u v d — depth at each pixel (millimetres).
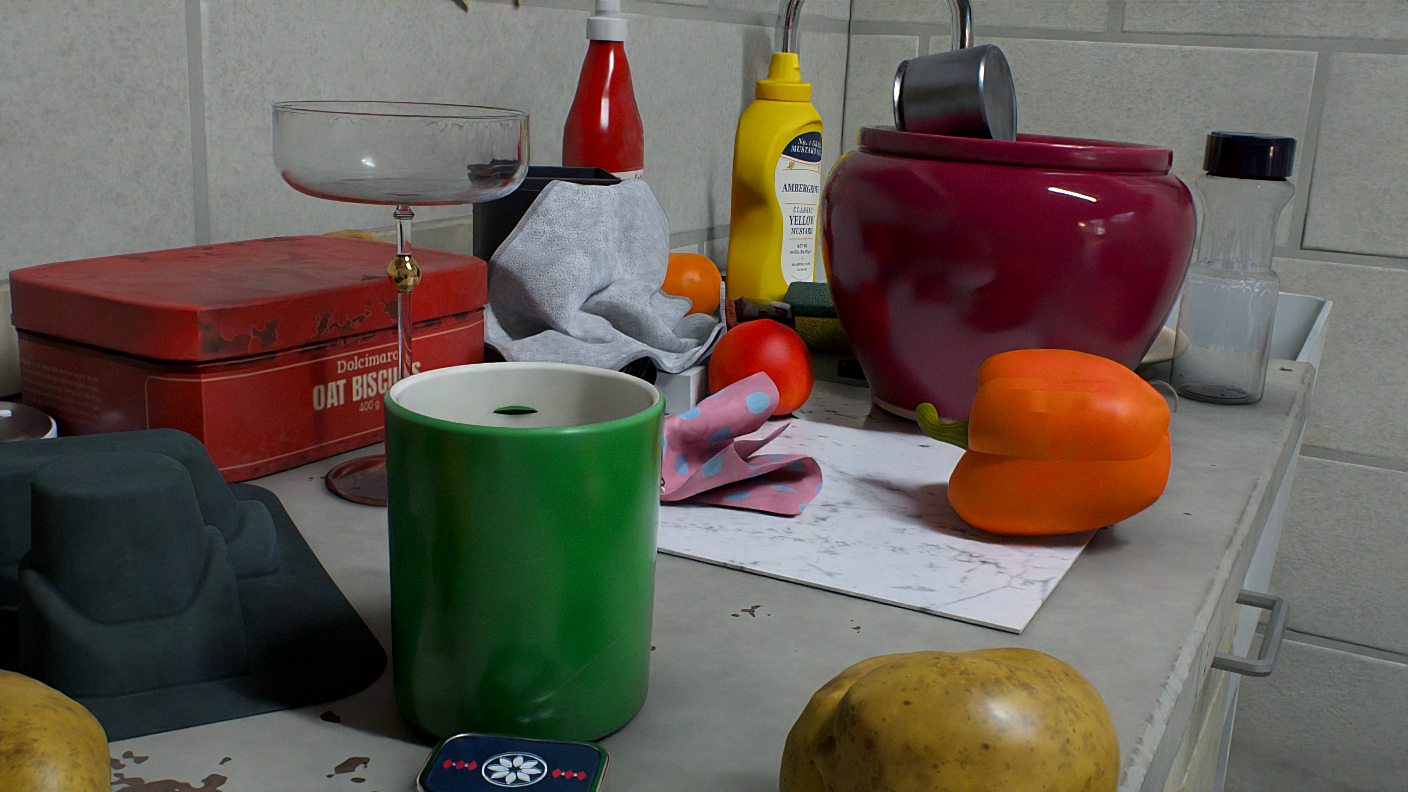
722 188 1486
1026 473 552
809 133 1000
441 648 378
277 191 906
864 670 338
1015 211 655
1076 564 553
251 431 601
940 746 290
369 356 654
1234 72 1539
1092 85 1611
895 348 711
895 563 539
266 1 873
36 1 732
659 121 1342
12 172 735
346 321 636
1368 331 1530
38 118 743
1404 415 1531
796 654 459
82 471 416
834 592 513
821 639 471
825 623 485
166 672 411
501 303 777
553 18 1158
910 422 747
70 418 618
